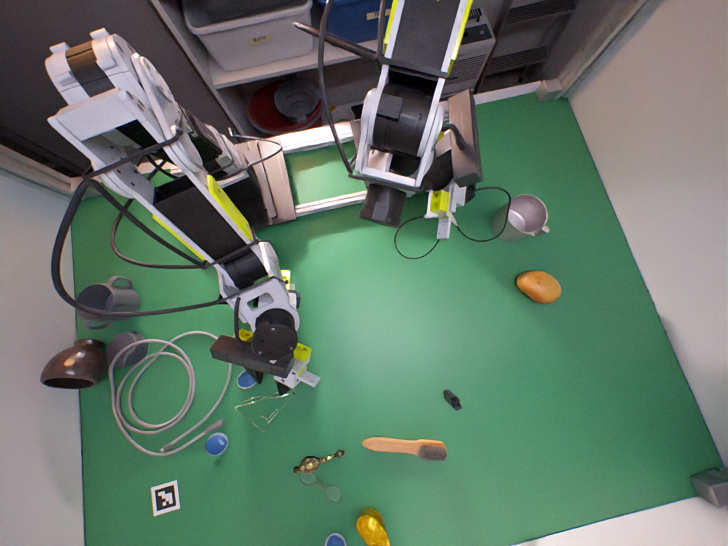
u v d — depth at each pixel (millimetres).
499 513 564
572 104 725
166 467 578
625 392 605
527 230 657
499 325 630
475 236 667
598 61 631
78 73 250
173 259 656
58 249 264
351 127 689
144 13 897
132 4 869
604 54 615
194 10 933
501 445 586
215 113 1317
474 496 569
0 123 1122
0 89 1007
